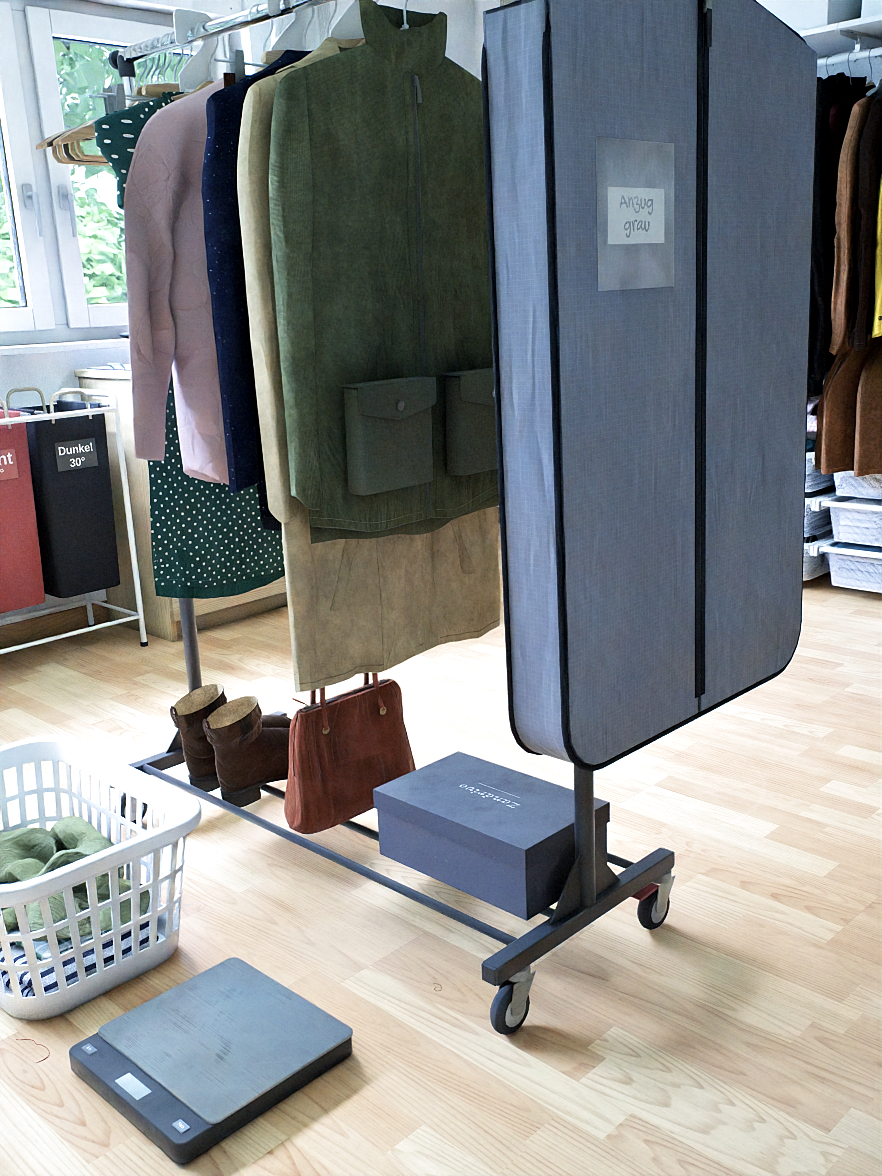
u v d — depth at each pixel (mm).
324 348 1645
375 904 2067
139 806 2026
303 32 1854
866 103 3300
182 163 1781
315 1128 1526
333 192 1609
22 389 3579
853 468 3618
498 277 1278
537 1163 1448
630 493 1377
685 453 1450
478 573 2047
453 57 4743
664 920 1973
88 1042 1669
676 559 1469
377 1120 1534
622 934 1937
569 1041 1673
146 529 3662
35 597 3429
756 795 2426
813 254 3410
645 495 1400
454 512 1889
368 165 1641
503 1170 1439
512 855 1734
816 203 3385
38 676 3426
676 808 2383
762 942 1897
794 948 1877
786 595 1694
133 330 1772
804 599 3847
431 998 1788
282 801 2503
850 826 2275
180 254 1812
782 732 2750
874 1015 1703
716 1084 1573
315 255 1607
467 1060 1643
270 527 1848
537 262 1236
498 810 1844
